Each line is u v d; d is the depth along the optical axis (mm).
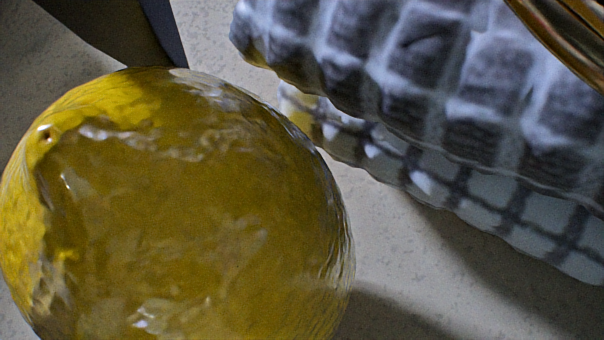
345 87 101
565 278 137
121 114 83
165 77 93
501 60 88
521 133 89
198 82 94
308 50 102
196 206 81
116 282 80
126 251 79
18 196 84
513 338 136
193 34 186
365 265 149
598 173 86
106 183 78
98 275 80
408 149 124
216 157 85
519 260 141
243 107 94
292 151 95
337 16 97
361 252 150
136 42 107
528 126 88
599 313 133
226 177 84
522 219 117
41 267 83
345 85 101
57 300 83
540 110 86
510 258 142
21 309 91
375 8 93
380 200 154
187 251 80
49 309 84
